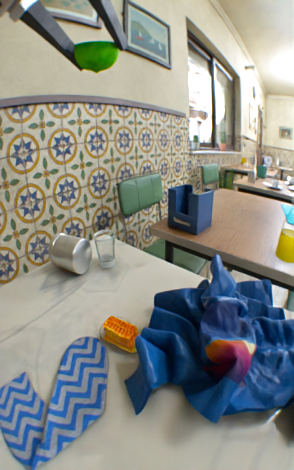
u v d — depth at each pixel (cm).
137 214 127.7
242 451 10.2
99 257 44.4
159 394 17.5
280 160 534.2
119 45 13.1
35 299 30.6
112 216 110.9
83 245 37.2
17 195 65.0
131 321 27.7
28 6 7.3
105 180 100.9
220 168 231.9
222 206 75.8
